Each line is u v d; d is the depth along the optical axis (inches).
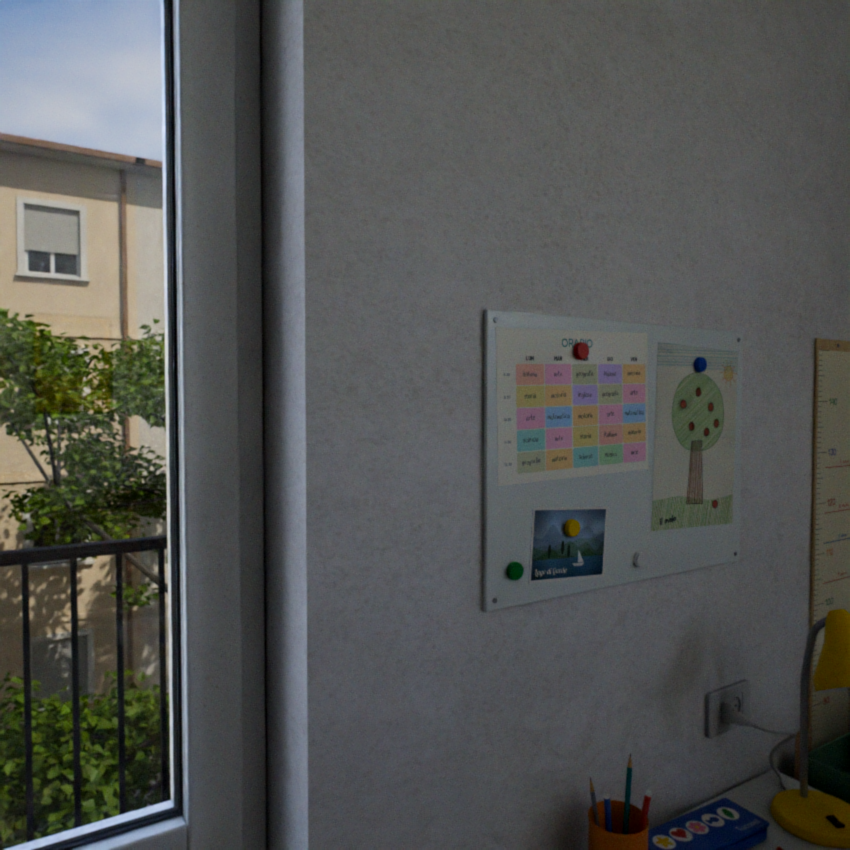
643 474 42.66
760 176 48.90
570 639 40.20
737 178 47.47
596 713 41.54
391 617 33.68
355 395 32.28
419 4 33.53
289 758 33.38
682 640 45.71
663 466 43.61
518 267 37.32
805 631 53.77
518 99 36.99
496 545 36.60
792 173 51.02
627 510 41.97
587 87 39.67
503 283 36.80
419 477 34.31
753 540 49.71
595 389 40.19
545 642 39.16
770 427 50.44
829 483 54.57
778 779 49.46
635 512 42.36
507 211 36.80
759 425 49.70
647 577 43.13
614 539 41.43
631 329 41.71
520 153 37.17
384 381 33.09
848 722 57.28
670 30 43.35
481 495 36.42
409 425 33.91
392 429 33.40
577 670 40.58
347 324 31.96
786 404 51.47
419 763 34.80
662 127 43.21
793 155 51.02
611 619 42.01
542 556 38.35
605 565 41.08
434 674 35.13
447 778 35.76
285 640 33.54
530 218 37.67
